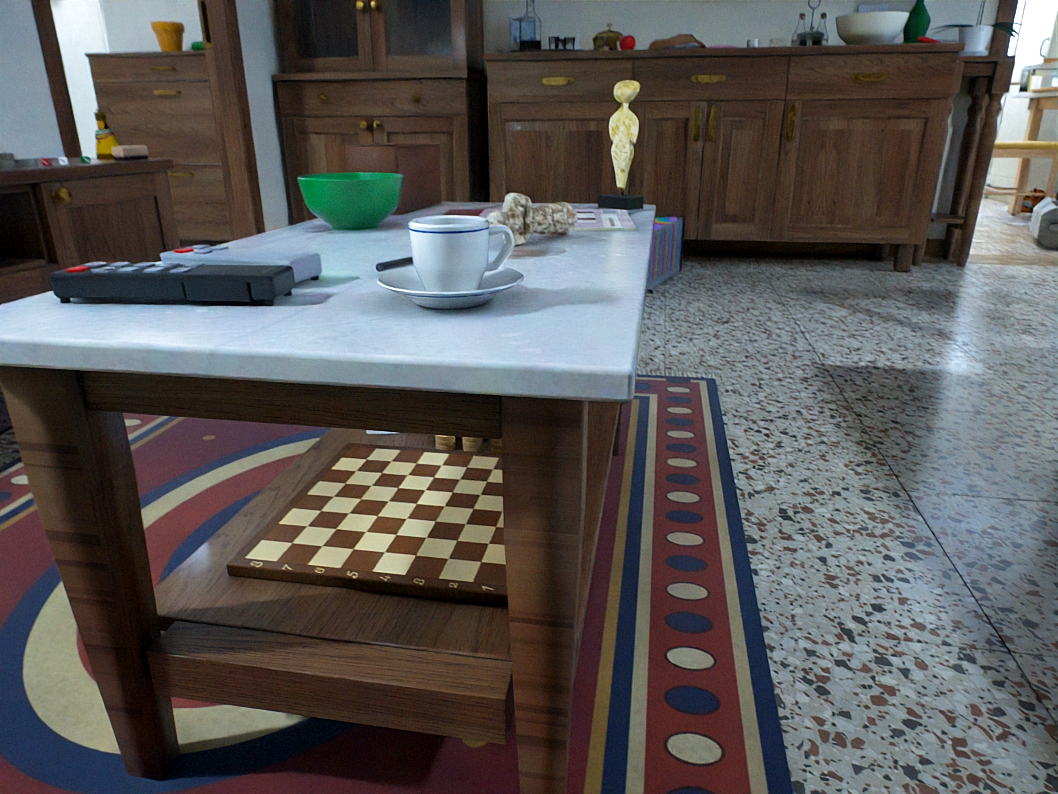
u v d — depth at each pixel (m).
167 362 0.463
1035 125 4.637
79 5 4.844
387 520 0.800
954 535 1.081
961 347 1.980
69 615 0.905
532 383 0.423
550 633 0.529
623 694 0.776
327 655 0.621
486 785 0.670
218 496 1.194
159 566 1.005
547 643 0.533
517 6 3.253
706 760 0.695
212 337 0.475
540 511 0.491
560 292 0.597
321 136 3.224
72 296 0.565
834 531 1.093
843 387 1.686
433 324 0.504
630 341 0.462
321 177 1.000
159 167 1.843
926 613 0.910
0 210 1.538
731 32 3.139
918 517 1.130
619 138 1.154
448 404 0.491
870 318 2.276
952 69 2.664
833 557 1.028
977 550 1.043
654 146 2.941
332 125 3.192
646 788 0.666
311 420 0.515
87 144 4.980
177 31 3.357
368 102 3.130
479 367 0.426
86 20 4.909
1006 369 1.802
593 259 0.741
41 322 0.514
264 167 3.169
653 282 2.685
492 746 0.712
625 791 0.663
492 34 3.312
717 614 0.902
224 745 0.715
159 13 3.547
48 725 0.739
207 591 0.703
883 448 1.370
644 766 0.689
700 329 2.164
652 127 2.920
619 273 0.672
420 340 0.467
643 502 1.168
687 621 0.889
